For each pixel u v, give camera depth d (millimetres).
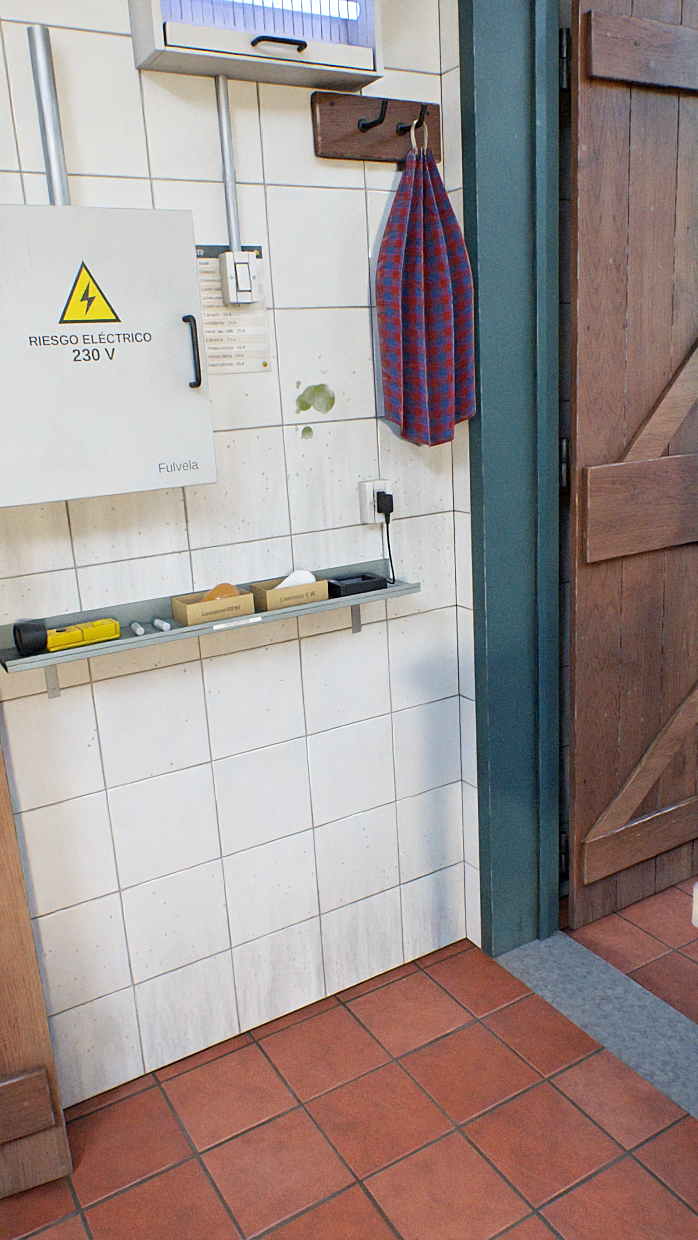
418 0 1680
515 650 1975
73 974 1711
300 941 1962
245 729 1794
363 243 1719
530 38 1699
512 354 1818
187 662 1707
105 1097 1781
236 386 1649
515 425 1856
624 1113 1672
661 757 2211
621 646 2089
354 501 1818
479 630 1942
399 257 1641
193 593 1681
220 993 1885
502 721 1996
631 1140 1614
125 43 1447
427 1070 1802
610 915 2266
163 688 1691
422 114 1615
